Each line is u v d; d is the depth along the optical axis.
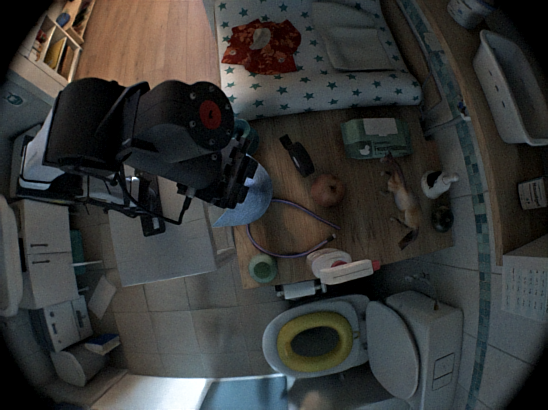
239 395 1.181
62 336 1.158
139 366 1.498
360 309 1.137
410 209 0.555
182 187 0.328
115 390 1.174
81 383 1.083
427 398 0.590
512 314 0.406
